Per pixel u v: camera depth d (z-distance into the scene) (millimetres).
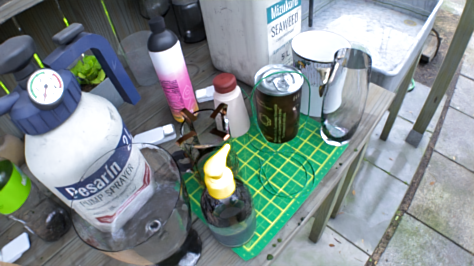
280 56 507
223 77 426
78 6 536
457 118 1497
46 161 252
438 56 1981
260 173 417
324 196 390
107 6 589
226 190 259
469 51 1995
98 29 600
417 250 1019
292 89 382
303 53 500
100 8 578
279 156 440
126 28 656
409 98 1667
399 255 1022
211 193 266
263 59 484
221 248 348
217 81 421
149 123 535
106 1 581
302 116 496
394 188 1246
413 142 1393
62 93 226
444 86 1081
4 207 275
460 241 996
